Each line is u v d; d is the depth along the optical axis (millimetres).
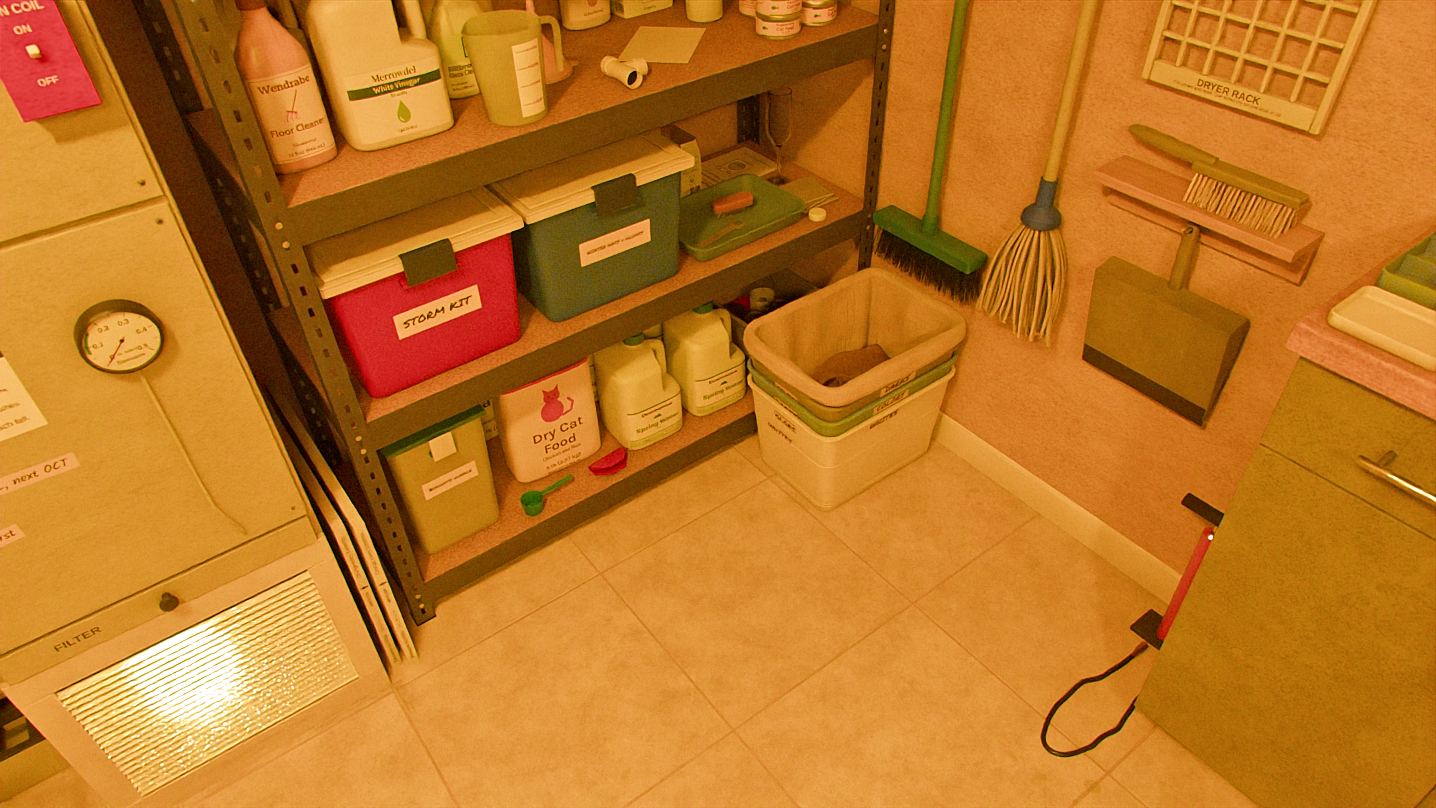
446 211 1578
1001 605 1875
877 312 2175
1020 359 1925
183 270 1158
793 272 2332
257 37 1262
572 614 1889
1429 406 984
